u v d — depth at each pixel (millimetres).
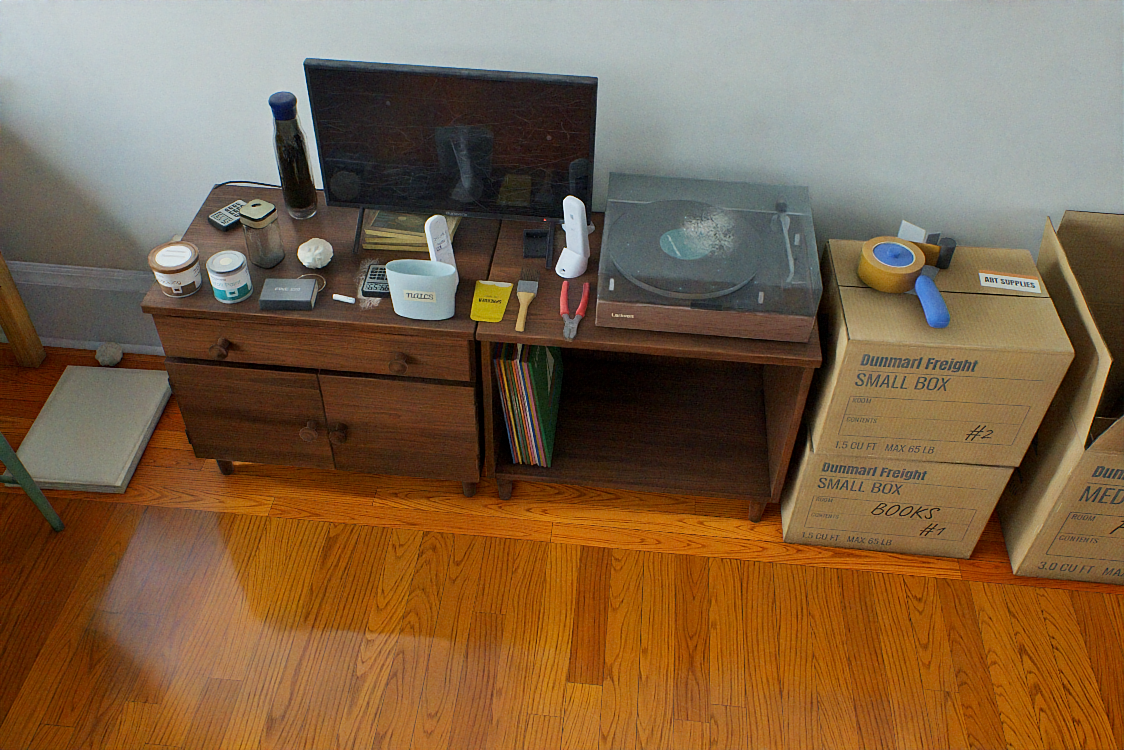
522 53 2008
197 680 1987
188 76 2115
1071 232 2133
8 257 2510
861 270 1930
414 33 2001
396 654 2038
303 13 1995
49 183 2341
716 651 2058
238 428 2182
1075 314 1953
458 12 1963
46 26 2068
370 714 1944
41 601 2109
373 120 1953
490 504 2319
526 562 2206
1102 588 2189
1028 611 2143
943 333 1841
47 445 2379
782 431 2126
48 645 2036
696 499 2342
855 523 2189
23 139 2264
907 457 2028
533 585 2163
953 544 2206
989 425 1953
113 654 2024
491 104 1905
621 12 1932
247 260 2061
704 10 1913
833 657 2054
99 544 2216
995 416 1936
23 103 2199
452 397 2052
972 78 1955
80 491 2321
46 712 1933
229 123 2184
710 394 2424
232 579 2158
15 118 2228
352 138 1985
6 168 2323
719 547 2245
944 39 1907
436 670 2014
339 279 2023
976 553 2249
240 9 2002
